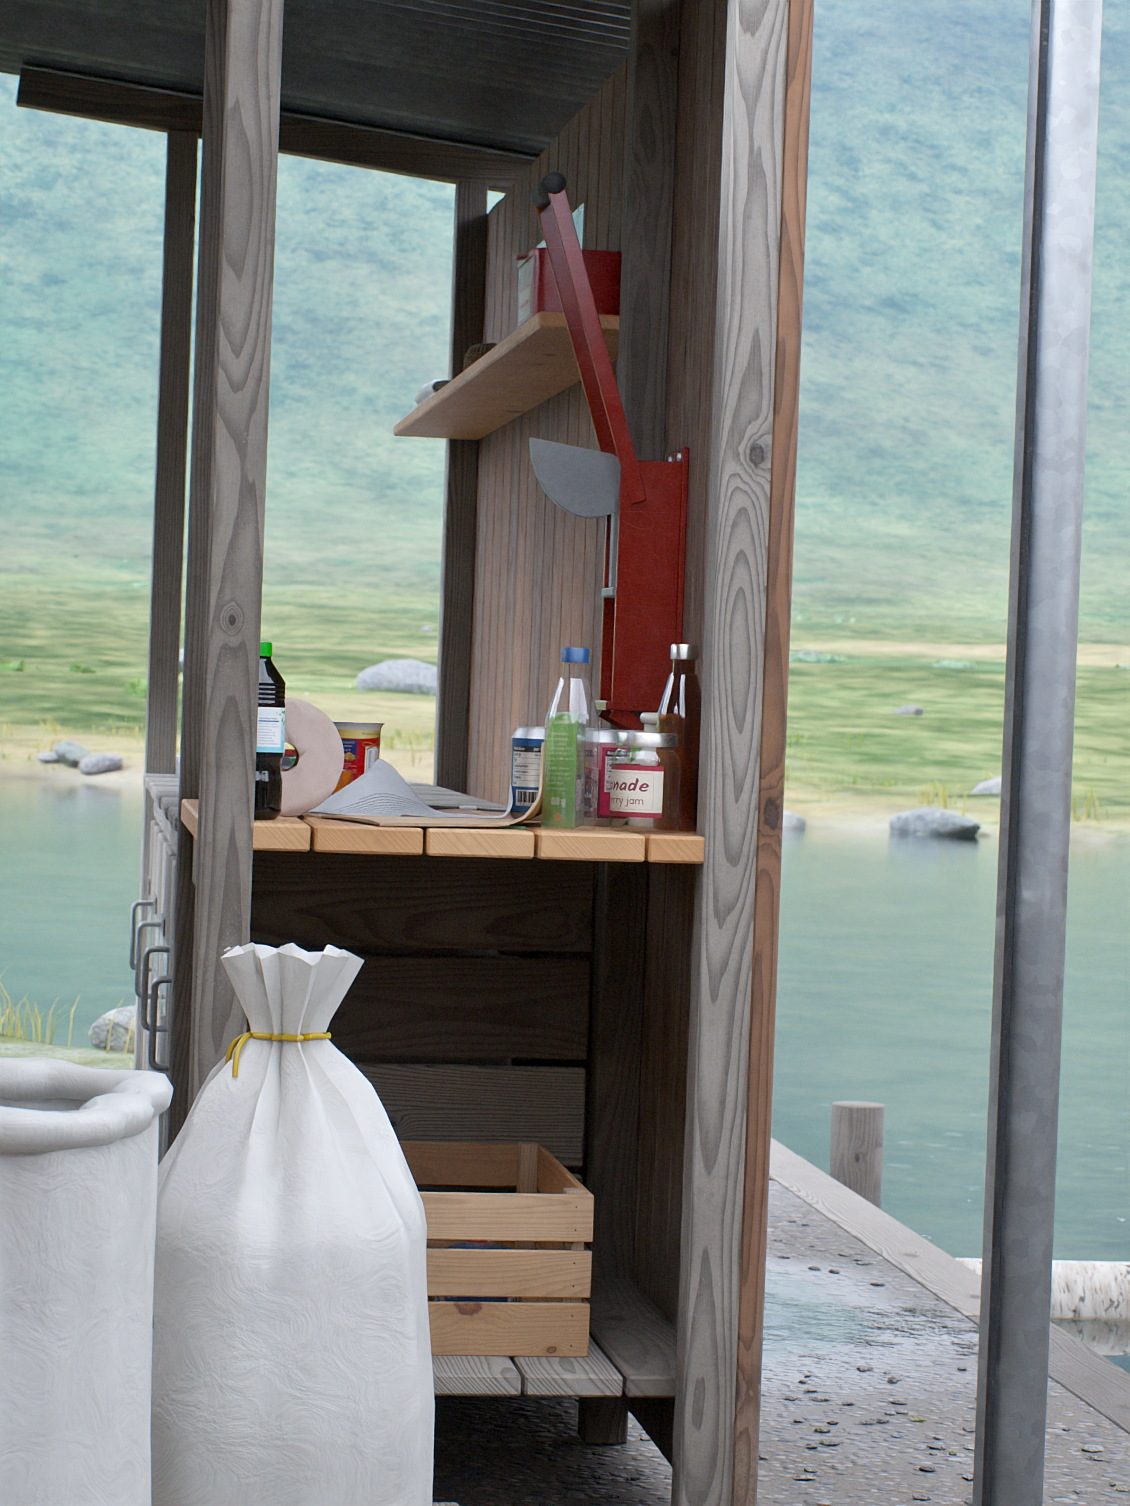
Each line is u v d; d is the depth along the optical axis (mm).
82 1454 2726
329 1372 3313
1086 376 2874
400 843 3896
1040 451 2860
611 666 4581
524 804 4259
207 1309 3324
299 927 4630
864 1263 6284
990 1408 2869
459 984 4661
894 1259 6351
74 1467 2714
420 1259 3442
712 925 3946
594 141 5421
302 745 4105
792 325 3946
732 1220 3956
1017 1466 2872
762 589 3946
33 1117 2683
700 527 4381
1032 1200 2869
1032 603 2863
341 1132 3419
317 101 6667
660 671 4483
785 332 3945
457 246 6838
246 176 3856
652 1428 4498
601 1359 4100
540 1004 4677
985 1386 2884
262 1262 3322
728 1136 3954
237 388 3859
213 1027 3870
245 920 3873
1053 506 2859
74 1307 2715
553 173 4440
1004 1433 2873
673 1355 4142
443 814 4332
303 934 4631
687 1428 3954
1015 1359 2871
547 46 5809
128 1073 2975
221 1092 3448
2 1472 2682
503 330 6513
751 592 3944
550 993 4678
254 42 3854
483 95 6333
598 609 5210
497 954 5008
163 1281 3385
